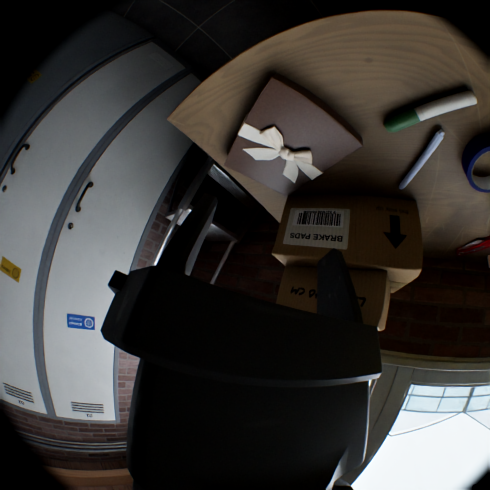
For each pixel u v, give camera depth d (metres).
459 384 0.227
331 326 0.054
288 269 0.377
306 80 0.118
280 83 0.115
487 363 0.155
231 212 1.117
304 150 0.203
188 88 0.508
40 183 0.164
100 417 0.283
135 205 0.484
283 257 0.331
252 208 0.884
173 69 0.399
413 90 0.073
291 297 0.345
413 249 0.214
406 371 0.380
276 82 0.115
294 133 0.180
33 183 0.139
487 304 0.238
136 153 0.438
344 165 0.232
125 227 0.465
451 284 0.358
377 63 0.066
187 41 0.301
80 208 0.315
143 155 0.464
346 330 0.056
